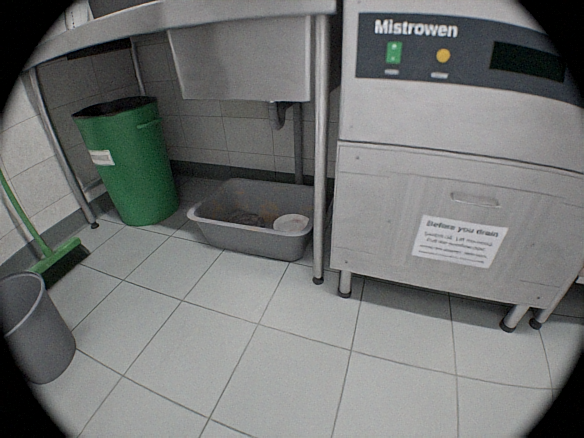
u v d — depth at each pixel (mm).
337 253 812
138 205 1263
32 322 599
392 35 469
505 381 664
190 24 593
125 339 819
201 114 1524
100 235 1284
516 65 422
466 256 672
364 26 475
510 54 416
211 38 713
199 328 856
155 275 1055
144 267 1093
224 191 1325
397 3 439
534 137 478
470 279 709
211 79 788
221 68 758
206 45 730
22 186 1020
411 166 598
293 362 758
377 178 641
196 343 812
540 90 428
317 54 579
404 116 546
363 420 625
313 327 850
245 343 811
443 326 829
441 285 752
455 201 575
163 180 1301
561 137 456
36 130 1034
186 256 1143
